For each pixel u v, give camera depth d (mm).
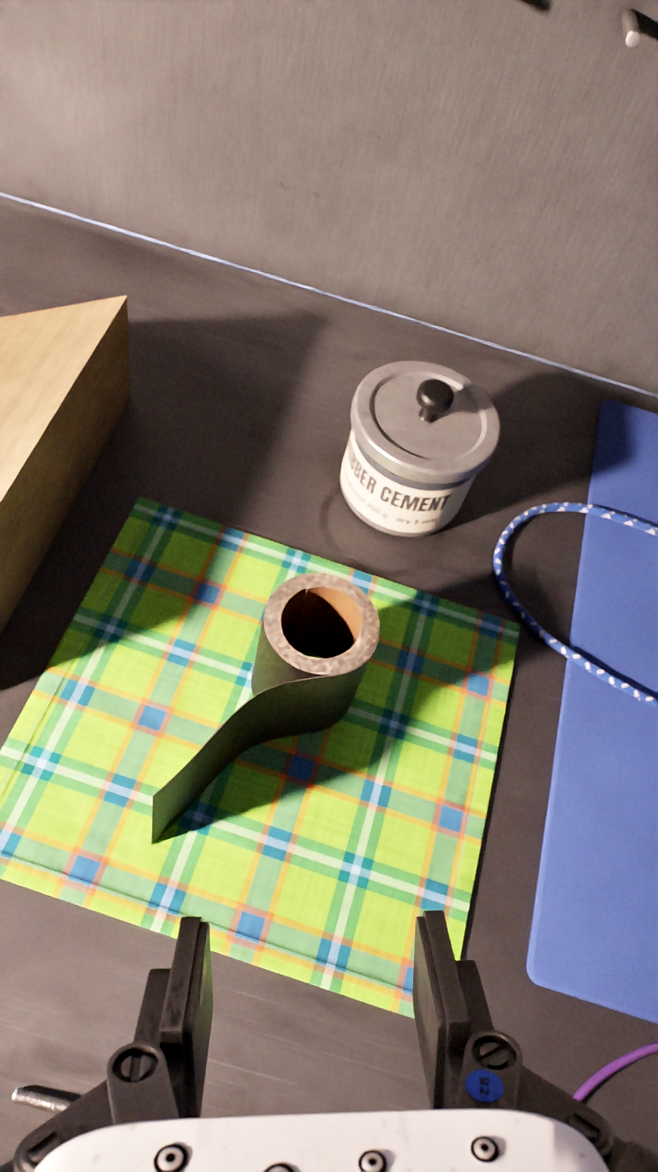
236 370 605
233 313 636
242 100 560
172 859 416
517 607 530
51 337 502
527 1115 151
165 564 505
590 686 510
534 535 571
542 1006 411
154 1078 175
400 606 519
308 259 646
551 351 661
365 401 508
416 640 508
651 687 518
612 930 434
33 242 639
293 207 614
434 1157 143
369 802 449
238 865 420
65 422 466
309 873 424
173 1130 148
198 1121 150
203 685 468
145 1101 170
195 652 478
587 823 463
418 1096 381
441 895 429
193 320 624
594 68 496
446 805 455
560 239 586
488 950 421
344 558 533
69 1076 362
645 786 481
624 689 509
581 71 499
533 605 540
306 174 591
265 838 429
